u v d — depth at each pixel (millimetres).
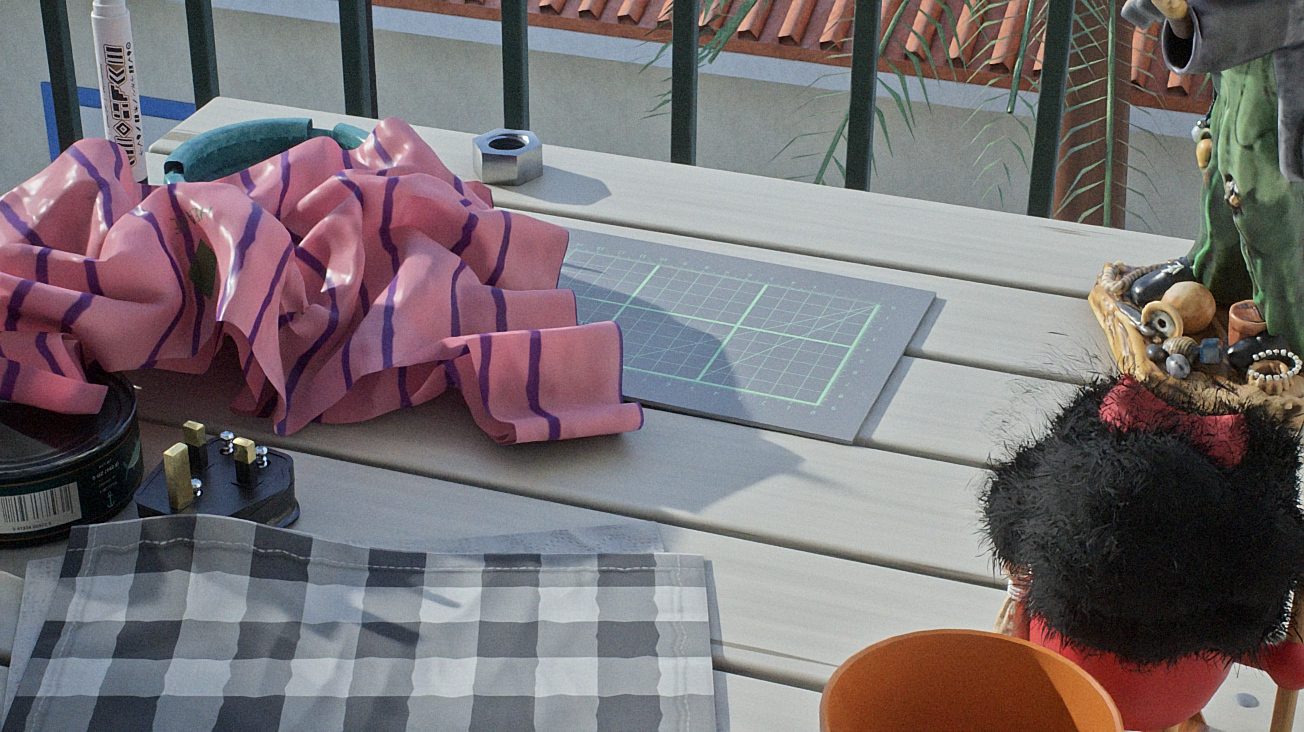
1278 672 596
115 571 726
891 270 948
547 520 772
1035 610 601
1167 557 561
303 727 665
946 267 951
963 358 881
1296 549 557
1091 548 569
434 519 772
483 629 711
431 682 686
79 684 683
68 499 749
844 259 962
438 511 776
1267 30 746
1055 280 941
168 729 663
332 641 704
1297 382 831
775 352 877
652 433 825
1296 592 597
